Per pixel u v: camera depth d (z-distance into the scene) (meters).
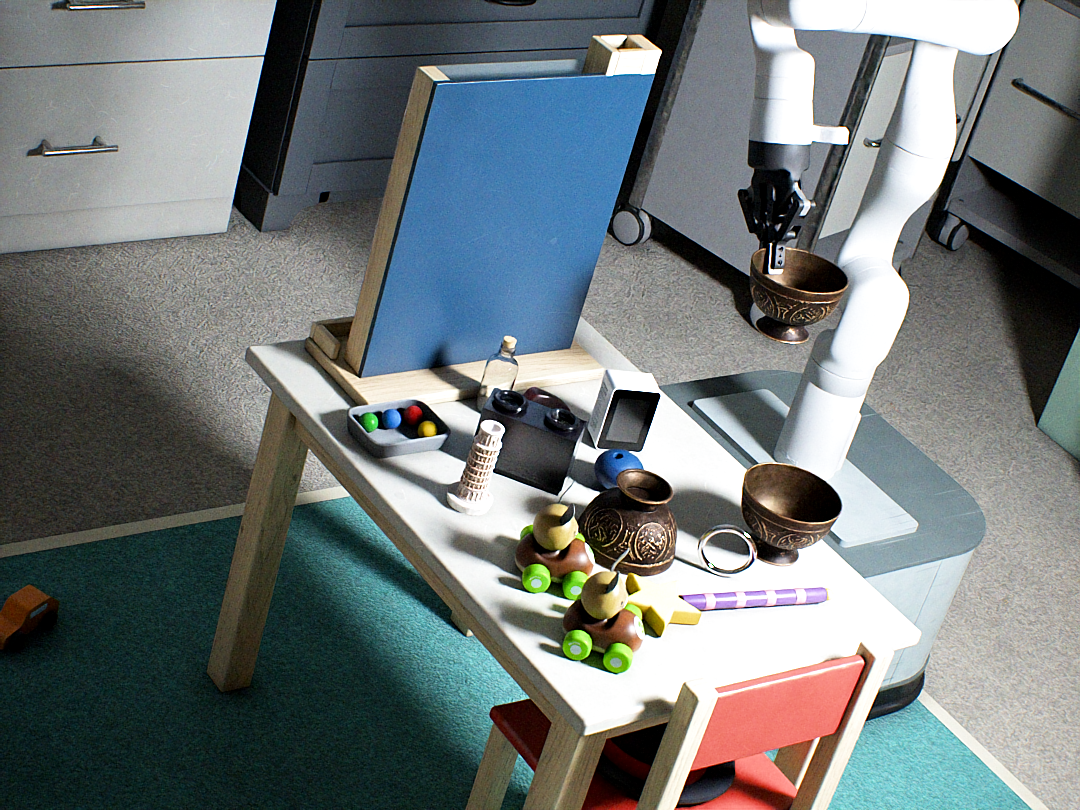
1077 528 3.979
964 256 4.809
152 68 3.758
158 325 3.754
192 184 3.947
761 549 2.694
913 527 3.221
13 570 3.121
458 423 2.771
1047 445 4.205
